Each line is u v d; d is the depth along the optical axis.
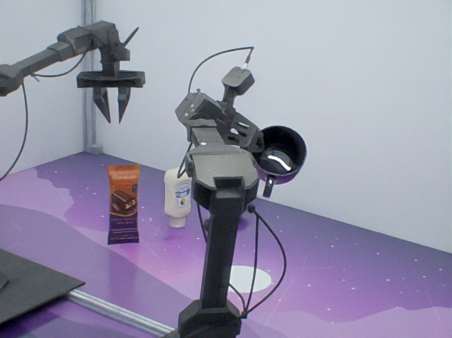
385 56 2.304
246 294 2.073
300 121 2.494
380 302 2.063
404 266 2.245
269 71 2.513
